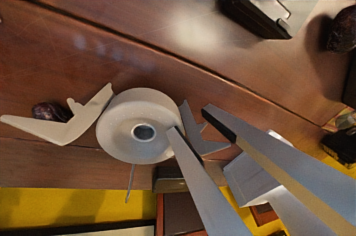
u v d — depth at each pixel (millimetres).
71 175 160
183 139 66
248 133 55
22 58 69
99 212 514
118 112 63
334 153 259
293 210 138
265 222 640
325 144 265
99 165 157
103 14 66
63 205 479
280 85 129
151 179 209
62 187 177
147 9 69
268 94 134
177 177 177
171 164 188
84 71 83
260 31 83
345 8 78
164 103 74
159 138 94
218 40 88
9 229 364
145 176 199
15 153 116
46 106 80
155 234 468
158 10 70
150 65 91
